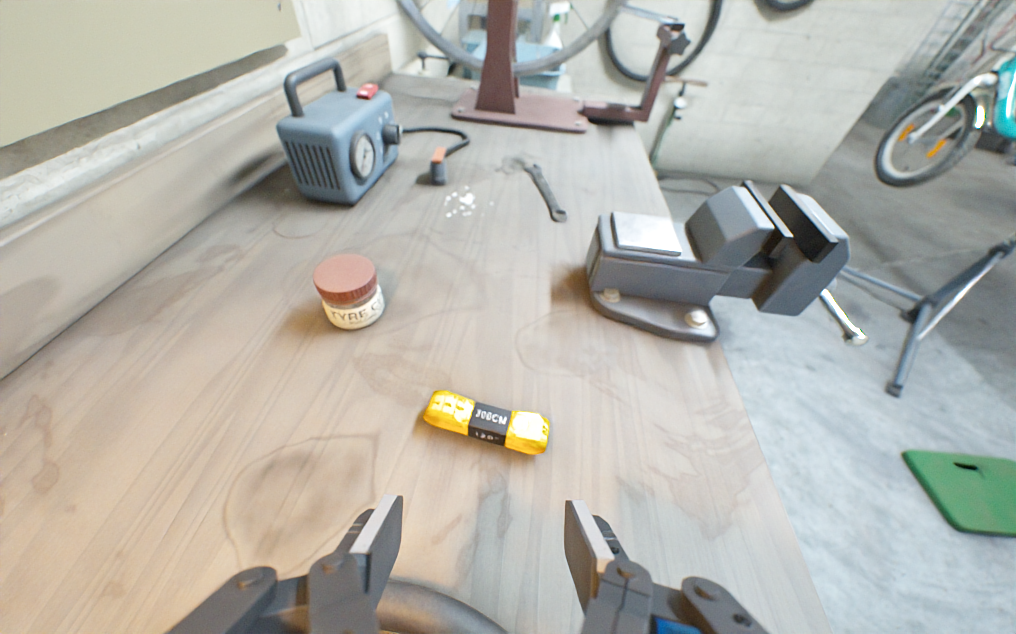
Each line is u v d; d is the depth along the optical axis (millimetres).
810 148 2506
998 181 3029
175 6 372
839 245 306
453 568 222
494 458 270
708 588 89
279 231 445
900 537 1075
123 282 365
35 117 280
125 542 220
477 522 241
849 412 1364
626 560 101
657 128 2533
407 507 244
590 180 595
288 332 339
